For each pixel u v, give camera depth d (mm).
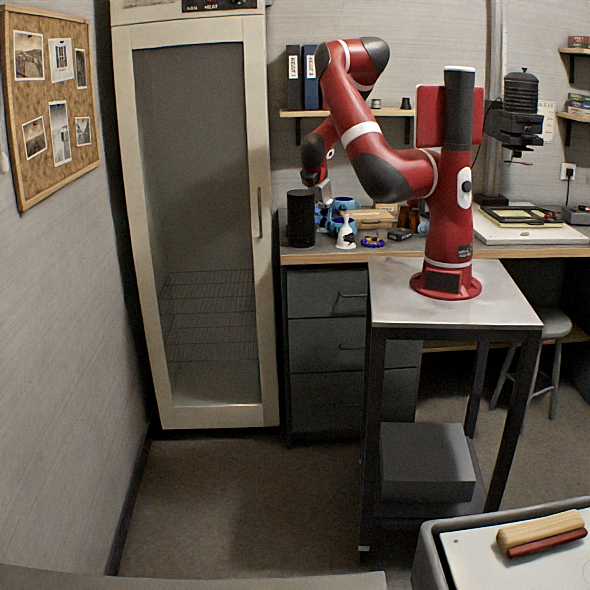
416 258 1680
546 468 2010
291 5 2052
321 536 1767
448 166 1303
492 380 2646
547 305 2702
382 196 1291
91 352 1601
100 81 1690
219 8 1556
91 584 625
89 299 1606
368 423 1405
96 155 1651
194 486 2006
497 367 2759
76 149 1468
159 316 2000
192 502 1924
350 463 2121
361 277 1887
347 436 2264
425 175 1308
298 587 636
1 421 1000
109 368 1772
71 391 1414
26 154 1133
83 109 1512
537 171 2397
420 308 1339
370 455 1450
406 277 1533
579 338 2377
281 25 2086
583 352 2449
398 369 2055
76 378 1460
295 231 1840
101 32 1659
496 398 2372
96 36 1611
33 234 1208
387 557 1666
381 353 1312
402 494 1612
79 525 1359
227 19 1576
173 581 642
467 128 1257
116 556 1605
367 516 1554
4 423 1013
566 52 2101
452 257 1366
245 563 1658
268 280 1958
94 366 1621
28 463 1103
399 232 1950
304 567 1641
